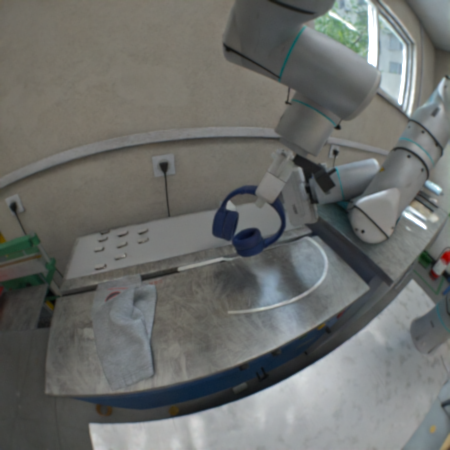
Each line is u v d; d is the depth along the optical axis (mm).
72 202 590
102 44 306
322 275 489
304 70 153
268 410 271
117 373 263
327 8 66
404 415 167
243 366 362
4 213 445
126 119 509
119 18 262
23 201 476
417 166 217
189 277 482
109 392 234
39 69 246
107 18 244
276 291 450
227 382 535
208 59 467
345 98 156
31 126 353
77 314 357
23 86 247
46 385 197
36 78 261
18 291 381
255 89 588
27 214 512
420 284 1259
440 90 124
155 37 359
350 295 428
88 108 428
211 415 265
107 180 608
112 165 584
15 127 315
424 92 800
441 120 149
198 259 536
